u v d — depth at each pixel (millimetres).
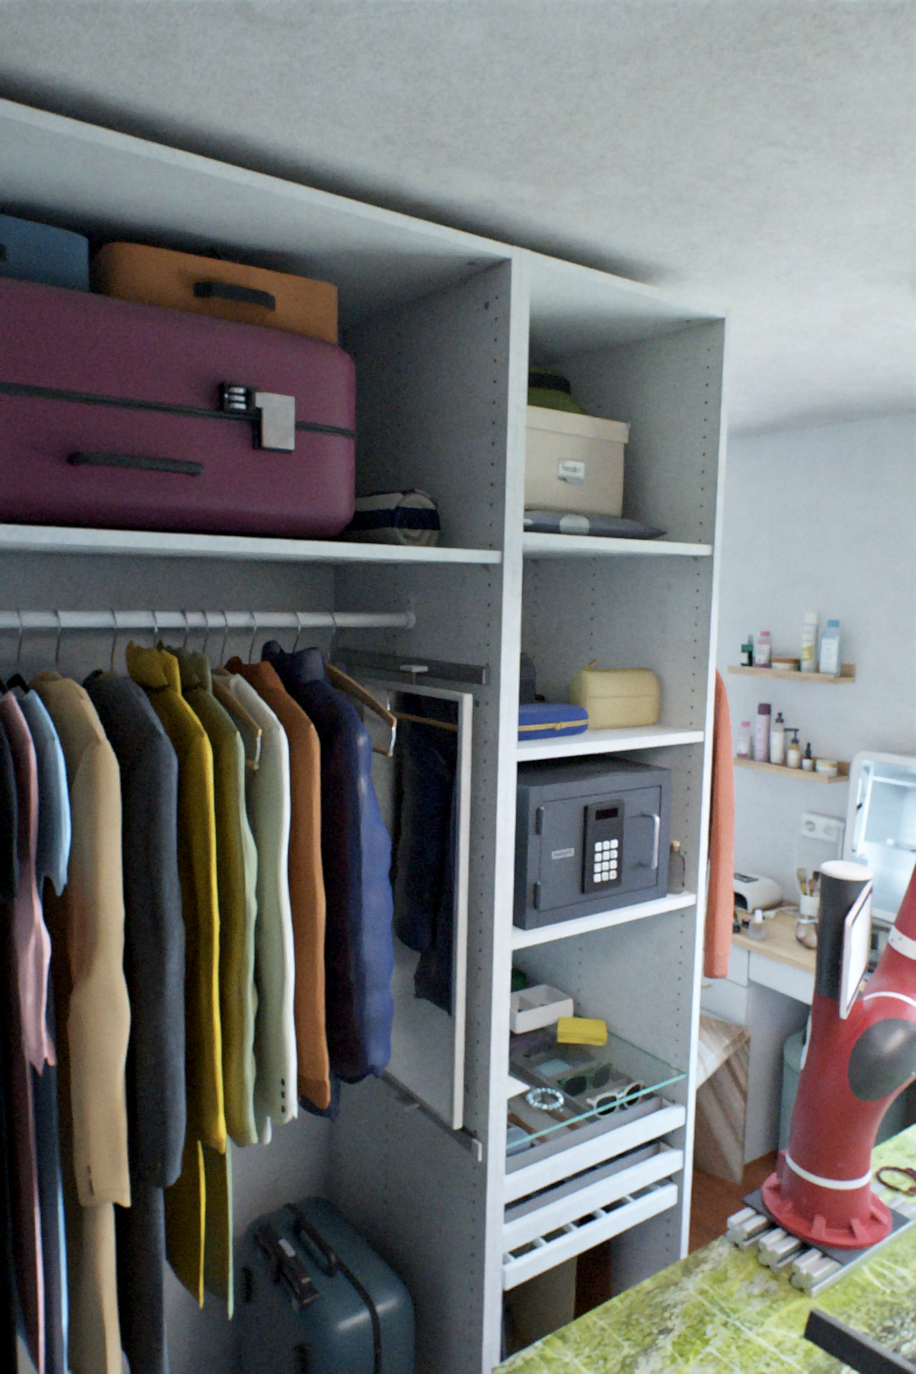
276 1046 1411
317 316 1464
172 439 1263
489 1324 1656
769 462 3450
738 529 3571
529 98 1145
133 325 1222
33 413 1163
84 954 1257
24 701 1317
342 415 1411
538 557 2120
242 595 1870
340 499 1421
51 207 1319
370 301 1717
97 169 1195
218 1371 1995
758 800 3545
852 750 3227
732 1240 1649
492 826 1574
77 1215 1392
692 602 1856
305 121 1214
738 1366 1388
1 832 1177
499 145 1267
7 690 1305
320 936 1415
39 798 1276
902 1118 2908
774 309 1959
